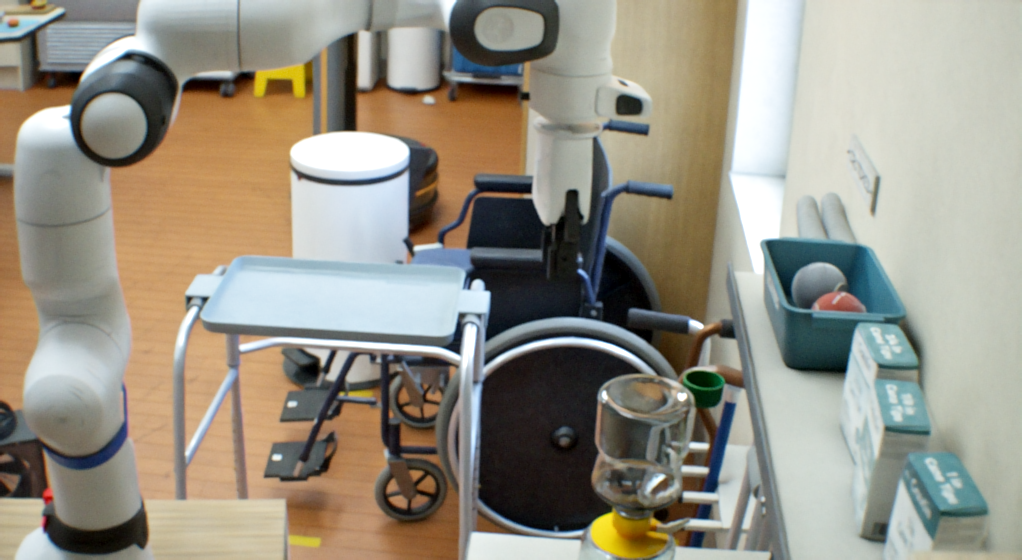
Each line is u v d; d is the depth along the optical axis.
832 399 1.263
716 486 2.186
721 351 3.186
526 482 3.034
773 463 1.146
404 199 3.670
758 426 1.197
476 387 2.577
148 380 3.744
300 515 3.153
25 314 4.105
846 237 1.651
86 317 1.380
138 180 5.354
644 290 3.471
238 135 5.976
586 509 3.069
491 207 3.329
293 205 3.653
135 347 3.935
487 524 3.165
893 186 1.484
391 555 3.022
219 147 5.800
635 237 3.564
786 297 1.475
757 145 3.201
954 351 1.185
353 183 3.518
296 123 6.181
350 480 3.316
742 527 2.066
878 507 1.022
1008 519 0.979
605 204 2.810
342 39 4.710
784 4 3.047
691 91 3.381
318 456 3.186
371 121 6.255
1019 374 0.989
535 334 2.874
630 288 3.475
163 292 4.323
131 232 4.810
